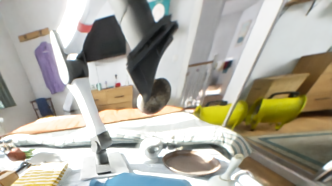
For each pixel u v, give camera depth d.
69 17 0.321
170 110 0.997
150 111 0.322
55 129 1.047
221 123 1.827
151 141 0.546
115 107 2.258
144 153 0.561
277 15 1.124
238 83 2.021
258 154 1.295
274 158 1.166
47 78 2.411
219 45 5.959
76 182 0.541
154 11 1.717
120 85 2.169
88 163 0.637
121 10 0.234
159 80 0.292
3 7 1.942
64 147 0.895
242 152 0.582
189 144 0.613
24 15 1.968
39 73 2.432
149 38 0.237
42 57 2.216
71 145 0.842
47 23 1.992
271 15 1.555
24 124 2.417
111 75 2.311
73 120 1.244
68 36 0.352
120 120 0.981
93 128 0.483
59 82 2.439
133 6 0.225
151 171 0.534
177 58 2.054
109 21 1.802
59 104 2.750
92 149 0.545
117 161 0.612
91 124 0.483
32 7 1.905
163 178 0.408
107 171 0.537
